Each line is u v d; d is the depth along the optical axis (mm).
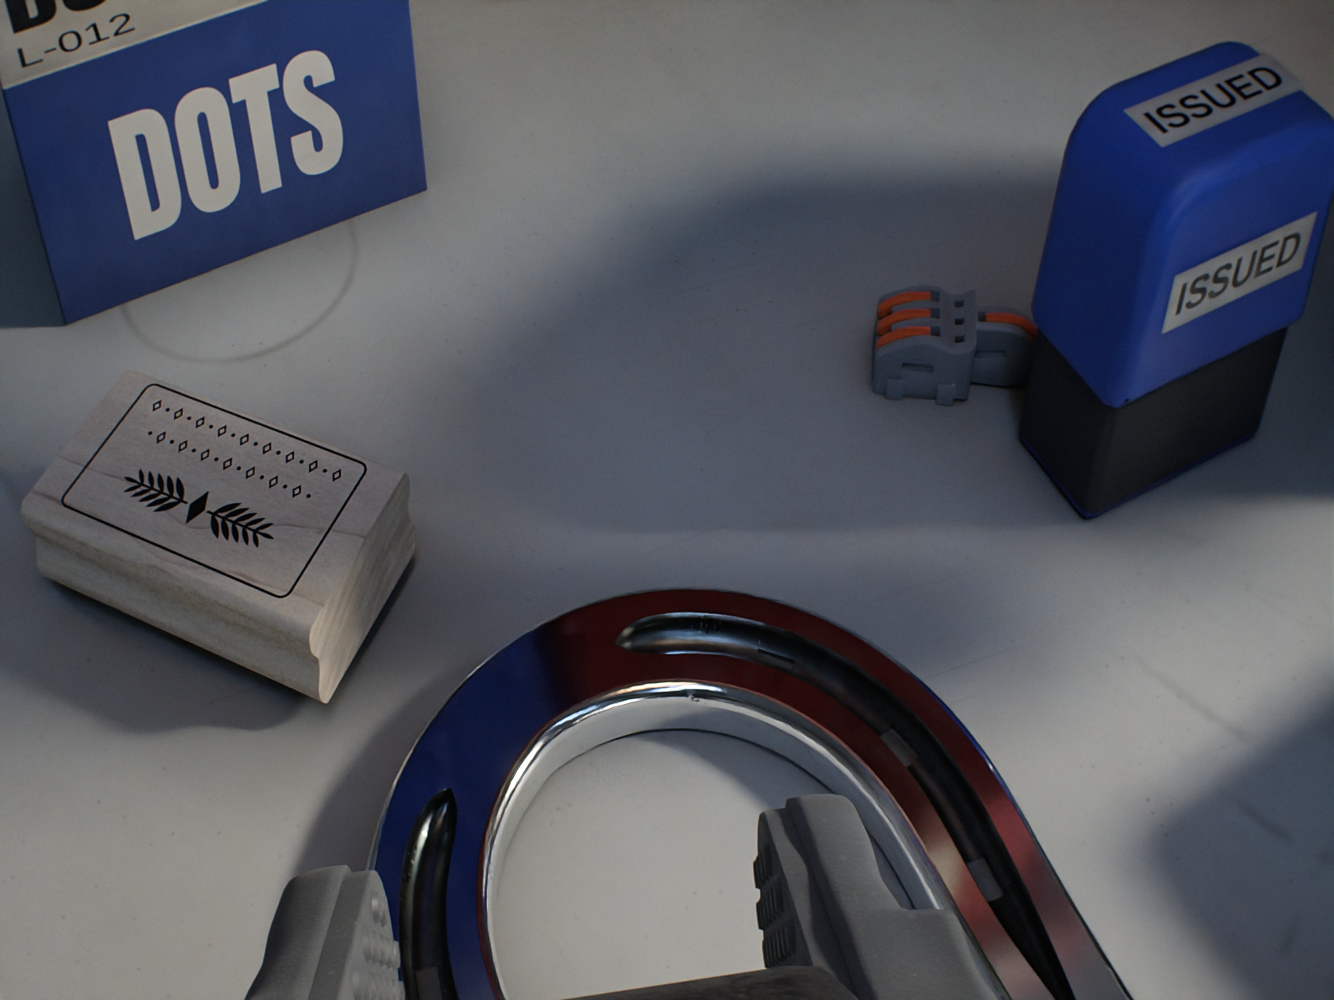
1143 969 280
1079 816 300
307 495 325
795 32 466
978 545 342
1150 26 461
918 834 286
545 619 321
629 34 468
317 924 161
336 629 314
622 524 350
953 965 135
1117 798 302
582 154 433
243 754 317
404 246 412
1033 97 441
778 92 447
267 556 315
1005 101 441
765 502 352
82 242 388
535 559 345
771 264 401
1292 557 336
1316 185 309
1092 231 312
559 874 297
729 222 412
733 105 444
